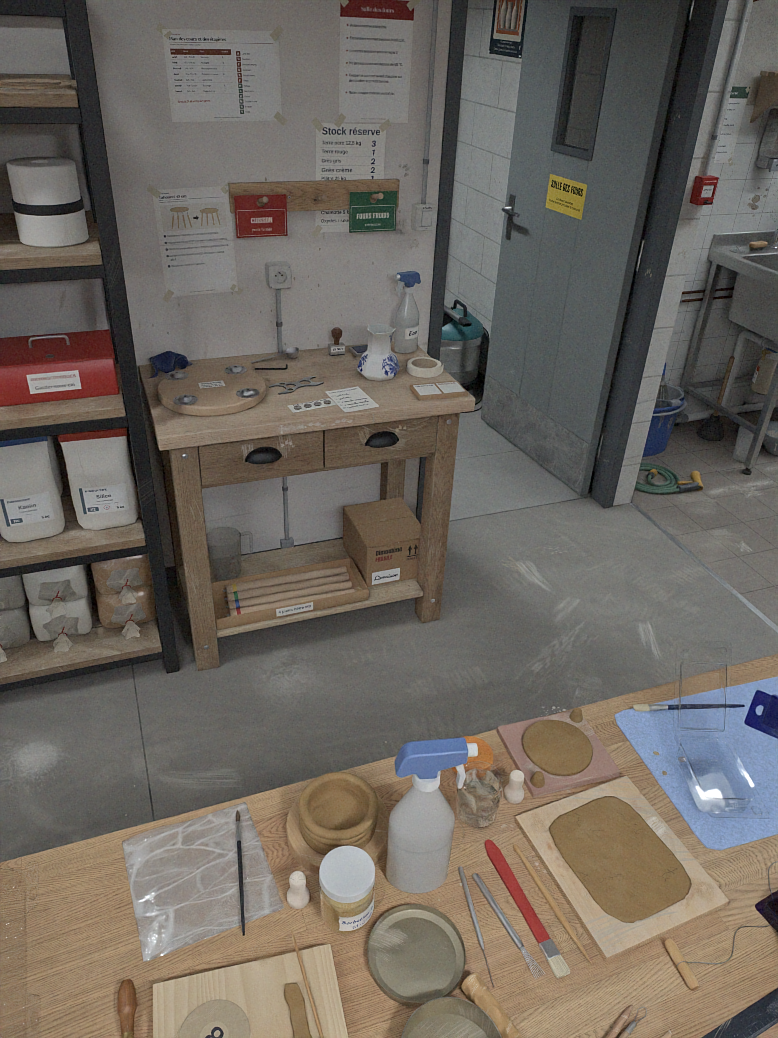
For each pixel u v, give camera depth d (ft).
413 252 8.261
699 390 13.655
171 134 6.914
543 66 10.272
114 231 5.803
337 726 7.664
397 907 3.364
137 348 7.784
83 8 5.058
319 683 8.138
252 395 7.126
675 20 8.317
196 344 7.969
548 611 9.267
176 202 7.211
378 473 9.584
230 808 3.786
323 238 7.856
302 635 8.745
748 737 4.283
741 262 11.622
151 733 7.499
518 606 9.323
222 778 7.100
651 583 9.807
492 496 11.411
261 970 3.106
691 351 12.951
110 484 7.081
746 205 11.986
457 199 14.340
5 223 6.469
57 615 7.392
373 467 9.512
